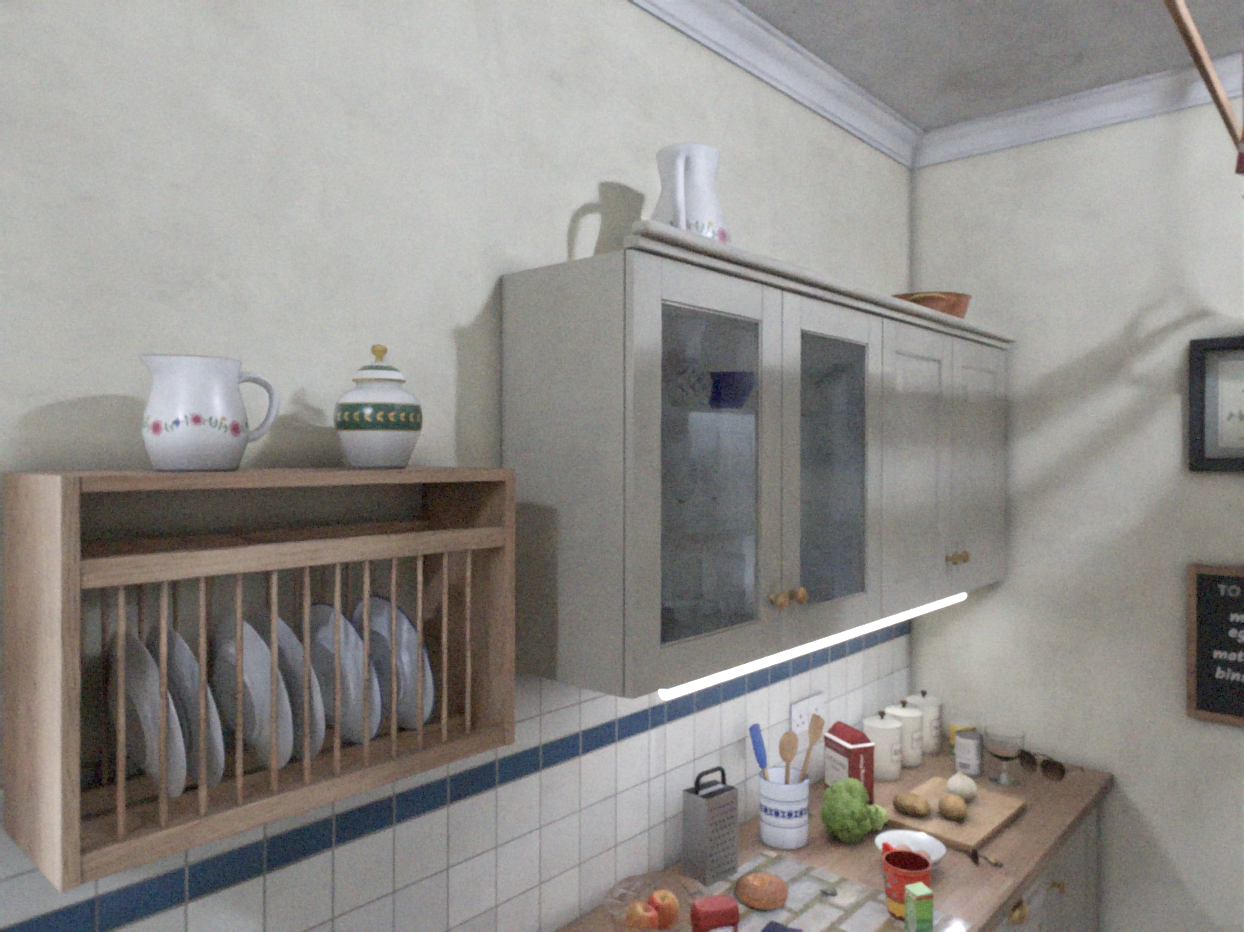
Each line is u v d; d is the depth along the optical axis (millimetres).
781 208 2305
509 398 1562
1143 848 2469
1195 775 2385
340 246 1336
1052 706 2629
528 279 1528
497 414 1573
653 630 1406
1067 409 2601
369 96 1373
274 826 1253
